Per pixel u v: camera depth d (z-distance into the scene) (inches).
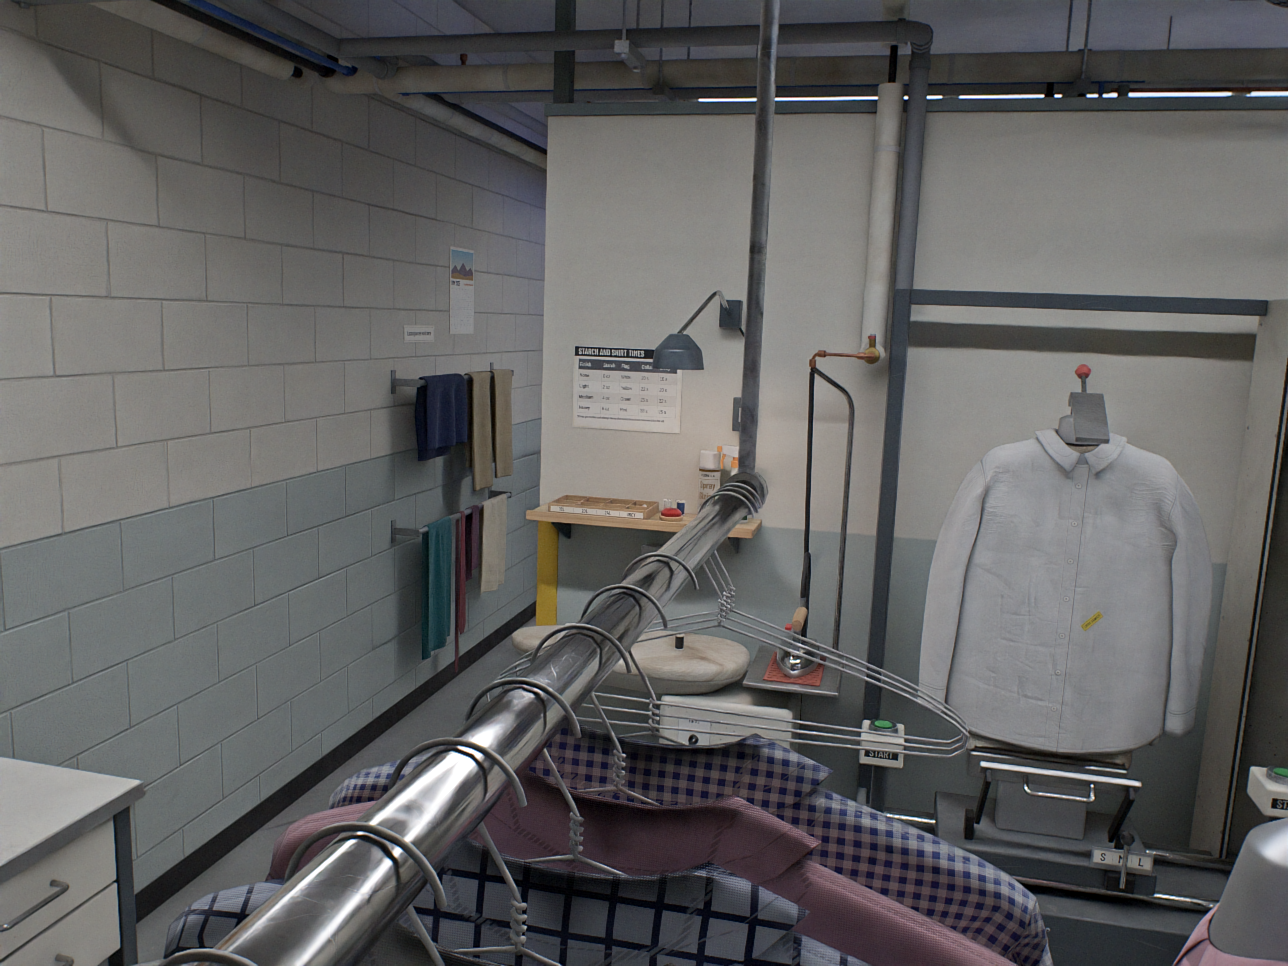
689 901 18.15
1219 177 105.33
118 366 111.31
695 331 120.81
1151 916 92.38
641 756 24.49
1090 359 110.90
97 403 108.76
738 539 122.92
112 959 79.77
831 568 121.09
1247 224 105.35
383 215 164.93
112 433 111.19
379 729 176.34
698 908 18.11
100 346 108.56
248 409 134.36
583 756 24.82
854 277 115.57
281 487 142.99
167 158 116.17
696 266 119.65
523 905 15.86
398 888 10.54
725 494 33.05
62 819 72.38
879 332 112.75
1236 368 107.58
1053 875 94.15
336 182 150.74
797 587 122.41
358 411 161.95
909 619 119.76
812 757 125.08
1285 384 94.10
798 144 114.89
